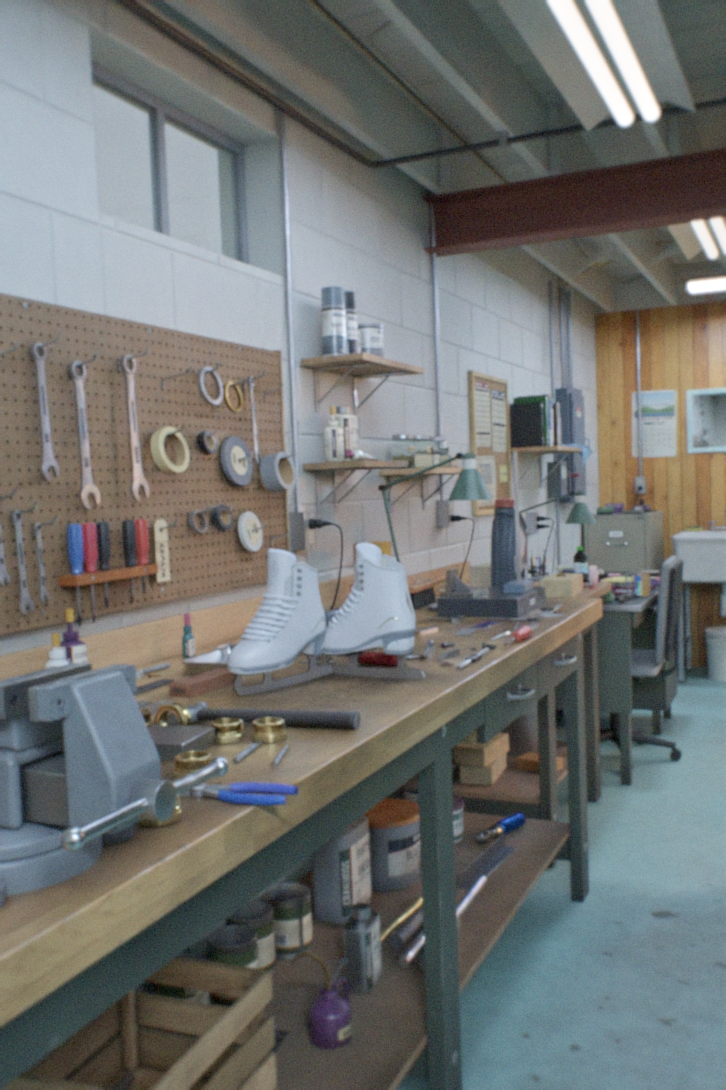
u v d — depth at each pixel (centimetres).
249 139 281.5
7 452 182.5
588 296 611.4
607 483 680.1
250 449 260.4
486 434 448.5
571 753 301.2
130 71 233.1
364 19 286.9
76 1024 97.7
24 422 186.5
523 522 334.5
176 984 180.8
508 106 313.2
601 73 251.9
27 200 191.9
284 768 134.4
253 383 257.5
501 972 262.3
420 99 317.6
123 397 213.1
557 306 580.1
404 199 366.8
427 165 363.7
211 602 247.9
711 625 658.9
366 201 335.8
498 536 328.8
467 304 431.3
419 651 223.7
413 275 374.4
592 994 249.3
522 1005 245.4
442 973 191.4
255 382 263.1
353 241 326.1
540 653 240.1
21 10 190.7
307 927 228.2
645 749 469.8
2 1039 88.9
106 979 101.8
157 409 224.0
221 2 238.5
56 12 199.5
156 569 215.3
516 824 302.4
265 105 274.9
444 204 386.8
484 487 306.1
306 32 278.3
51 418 193.1
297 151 292.2
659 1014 238.8
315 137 302.1
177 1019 181.2
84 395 201.8
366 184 336.0
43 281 195.4
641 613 425.8
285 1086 178.5
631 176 357.9
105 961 101.7
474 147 318.8
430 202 387.3
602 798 400.8
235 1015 163.1
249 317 266.0
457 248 383.5
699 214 346.8
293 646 185.2
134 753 96.3
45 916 89.8
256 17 253.4
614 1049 225.0
